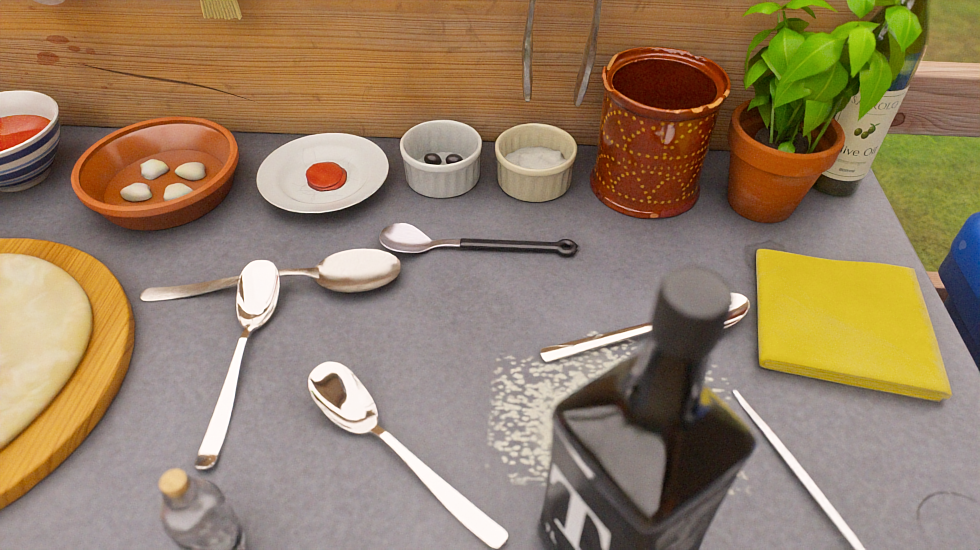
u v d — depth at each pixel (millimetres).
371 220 735
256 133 848
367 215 741
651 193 717
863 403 575
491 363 603
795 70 588
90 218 735
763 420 563
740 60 742
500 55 755
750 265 690
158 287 665
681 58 725
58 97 827
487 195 765
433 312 644
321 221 734
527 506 510
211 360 603
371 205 752
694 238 717
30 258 651
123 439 548
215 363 601
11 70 804
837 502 513
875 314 625
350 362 603
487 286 668
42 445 523
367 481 524
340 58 769
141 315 640
